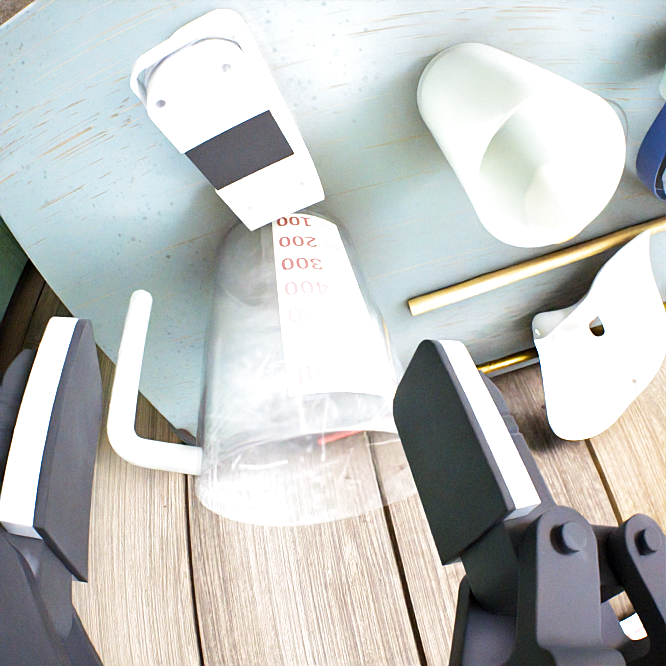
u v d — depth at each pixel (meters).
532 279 0.320
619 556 0.054
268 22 0.159
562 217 0.255
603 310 0.345
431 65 0.188
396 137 0.217
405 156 0.226
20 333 0.640
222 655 0.301
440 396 0.076
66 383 0.051
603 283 0.326
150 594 0.343
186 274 0.257
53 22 0.126
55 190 0.192
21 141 0.164
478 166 0.238
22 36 0.123
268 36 0.164
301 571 0.346
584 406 0.362
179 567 0.360
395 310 0.317
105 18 0.135
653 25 0.166
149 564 0.364
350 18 0.164
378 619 0.308
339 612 0.318
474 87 0.199
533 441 0.380
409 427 0.086
